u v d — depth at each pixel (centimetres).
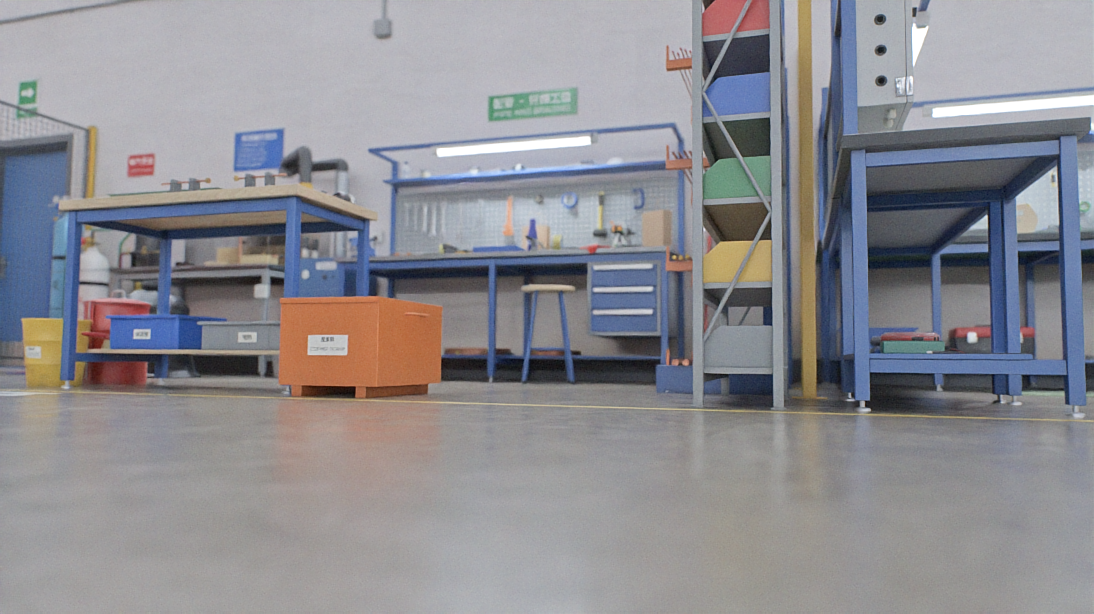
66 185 713.1
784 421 181.0
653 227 481.1
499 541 58.8
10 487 80.7
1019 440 141.1
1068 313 208.5
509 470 96.6
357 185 619.1
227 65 666.8
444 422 168.8
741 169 236.7
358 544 57.5
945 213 323.5
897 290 492.0
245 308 644.6
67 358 330.5
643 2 556.0
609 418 185.1
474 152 545.3
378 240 605.9
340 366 271.4
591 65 565.0
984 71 484.9
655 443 129.9
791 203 515.4
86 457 105.1
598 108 561.2
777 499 78.0
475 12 596.9
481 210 573.7
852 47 230.0
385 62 618.6
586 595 45.5
